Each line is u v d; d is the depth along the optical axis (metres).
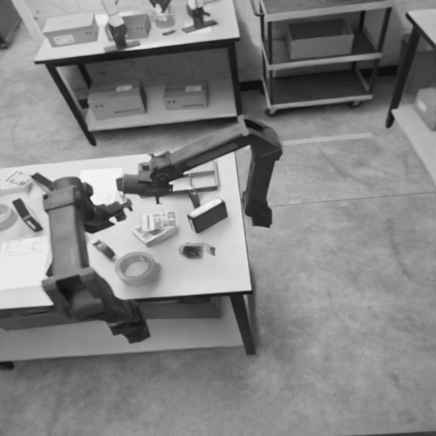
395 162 2.527
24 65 3.982
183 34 2.333
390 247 2.116
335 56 2.573
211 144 0.938
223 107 2.829
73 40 2.378
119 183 1.106
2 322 1.753
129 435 1.652
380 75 3.164
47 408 1.759
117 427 1.677
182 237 1.258
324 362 1.761
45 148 3.025
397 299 1.919
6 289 1.199
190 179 1.404
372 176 2.468
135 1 2.613
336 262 2.090
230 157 1.484
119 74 3.073
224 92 2.955
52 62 2.332
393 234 2.168
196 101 2.795
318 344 1.816
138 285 1.150
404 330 1.817
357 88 2.880
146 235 1.271
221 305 1.807
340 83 2.945
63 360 1.897
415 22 2.038
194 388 1.748
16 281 1.213
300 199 2.407
